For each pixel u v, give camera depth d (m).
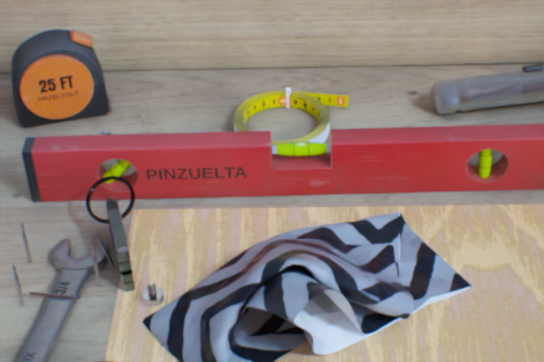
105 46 1.095
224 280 0.830
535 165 0.930
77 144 0.930
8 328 0.841
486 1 1.057
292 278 0.782
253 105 1.038
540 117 1.028
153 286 0.846
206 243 0.907
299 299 0.756
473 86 1.019
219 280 0.836
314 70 1.102
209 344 0.789
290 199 0.948
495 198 0.940
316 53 1.095
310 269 0.791
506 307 0.839
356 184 0.943
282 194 0.950
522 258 0.880
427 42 1.085
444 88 1.019
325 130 1.004
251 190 0.948
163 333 0.823
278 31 1.081
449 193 0.947
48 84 1.014
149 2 1.065
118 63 1.107
